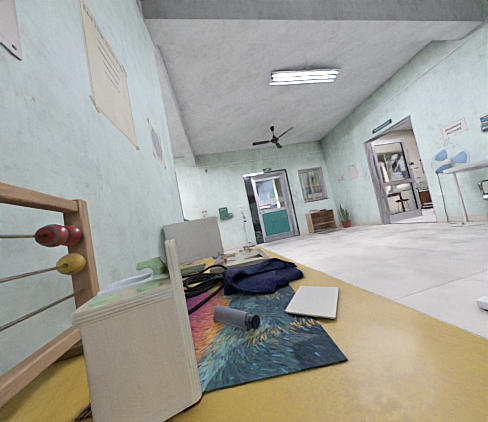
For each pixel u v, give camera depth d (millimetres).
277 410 118
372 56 2877
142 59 1236
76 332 209
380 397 113
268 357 163
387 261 1745
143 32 1434
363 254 2136
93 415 110
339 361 145
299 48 2487
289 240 4715
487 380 111
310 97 3594
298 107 3848
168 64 2345
